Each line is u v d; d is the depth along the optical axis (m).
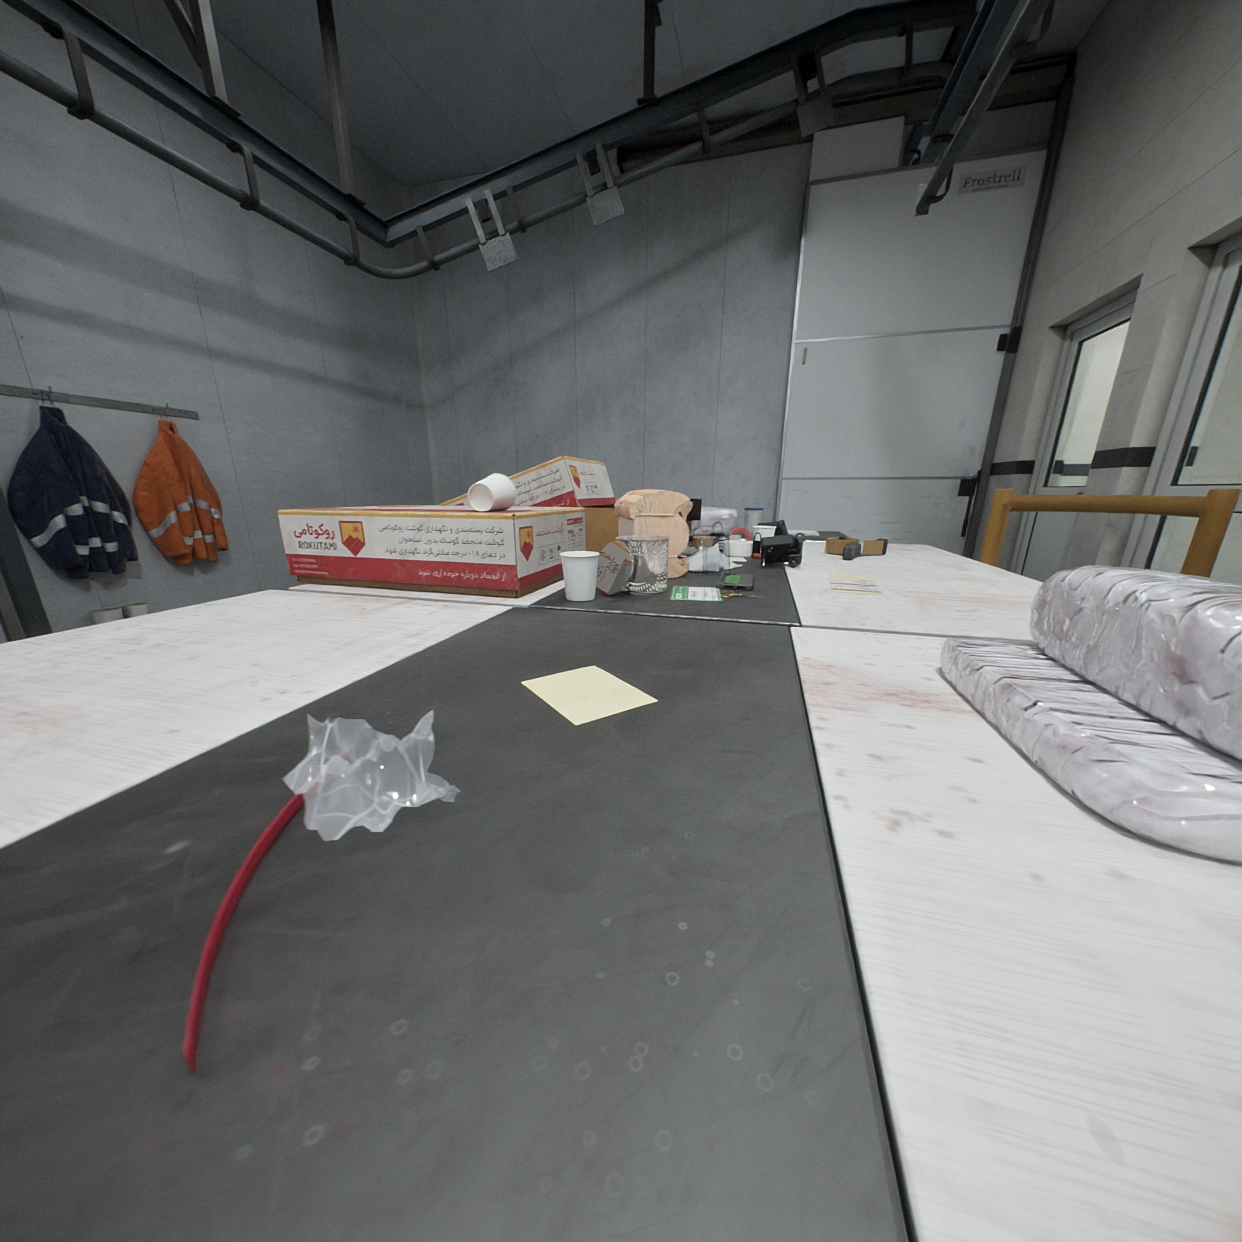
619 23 3.242
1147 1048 0.194
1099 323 3.140
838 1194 0.153
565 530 1.182
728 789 0.361
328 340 4.308
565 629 0.775
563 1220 0.148
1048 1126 0.170
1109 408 2.778
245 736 0.437
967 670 0.511
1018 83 3.513
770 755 0.408
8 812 0.334
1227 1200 0.152
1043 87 3.486
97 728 0.451
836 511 4.624
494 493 0.997
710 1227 0.146
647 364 4.852
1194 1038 0.197
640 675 0.583
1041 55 3.474
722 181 4.273
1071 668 0.479
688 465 5.016
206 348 3.388
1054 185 3.547
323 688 0.543
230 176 3.444
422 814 0.333
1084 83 3.286
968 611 0.897
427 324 5.342
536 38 3.351
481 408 5.443
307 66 3.576
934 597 1.015
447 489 5.839
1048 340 3.494
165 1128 0.169
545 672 0.592
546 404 5.235
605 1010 0.208
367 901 0.262
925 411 4.216
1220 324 2.289
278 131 3.740
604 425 5.132
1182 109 2.438
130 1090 0.180
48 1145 0.164
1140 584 0.408
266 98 3.635
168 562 3.273
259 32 3.311
